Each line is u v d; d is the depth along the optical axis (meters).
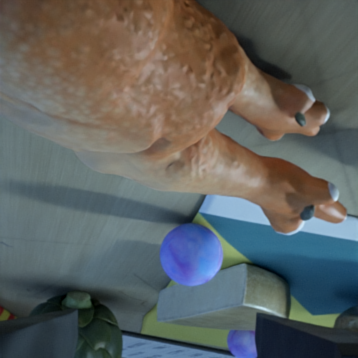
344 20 0.210
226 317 0.511
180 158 0.215
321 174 0.321
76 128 0.185
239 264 0.483
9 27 0.155
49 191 0.395
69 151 0.335
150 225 0.429
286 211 0.255
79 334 0.611
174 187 0.225
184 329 0.766
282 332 0.200
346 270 0.462
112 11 0.159
